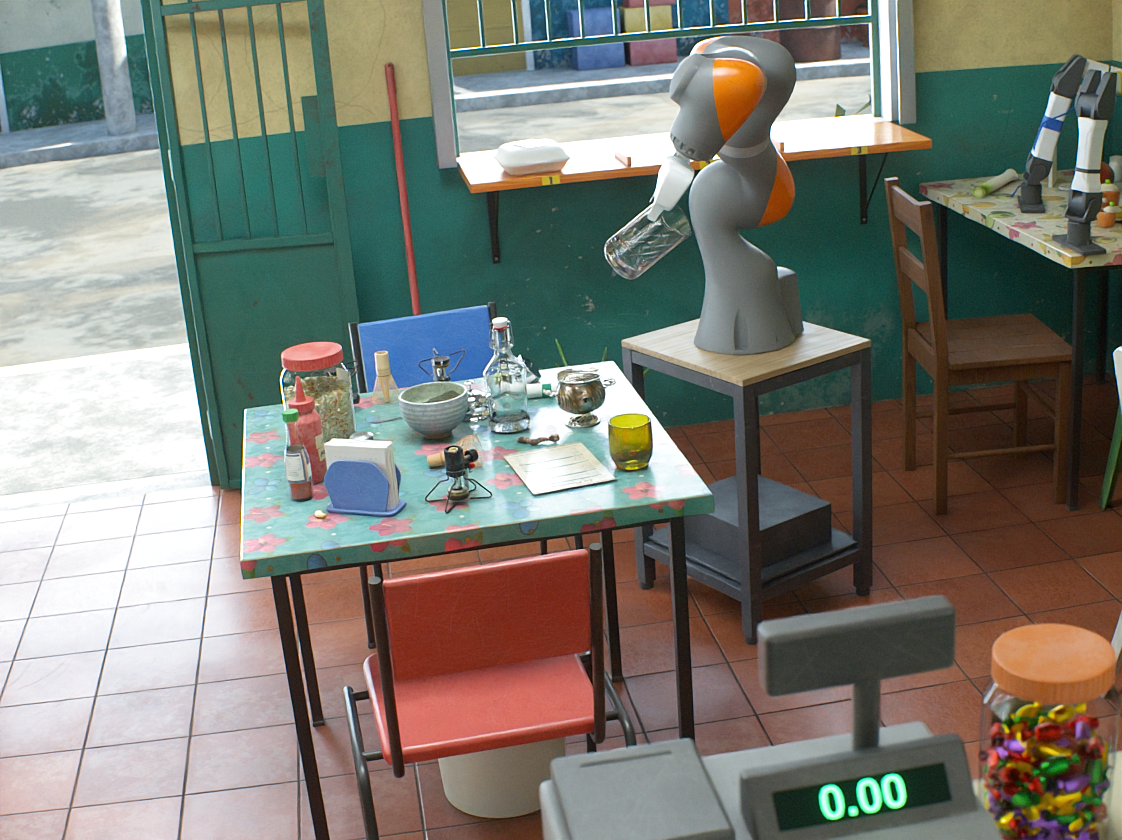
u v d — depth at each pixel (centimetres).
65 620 407.7
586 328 497.7
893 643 118.4
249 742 342.3
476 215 480.1
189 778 329.3
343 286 462.3
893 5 477.5
